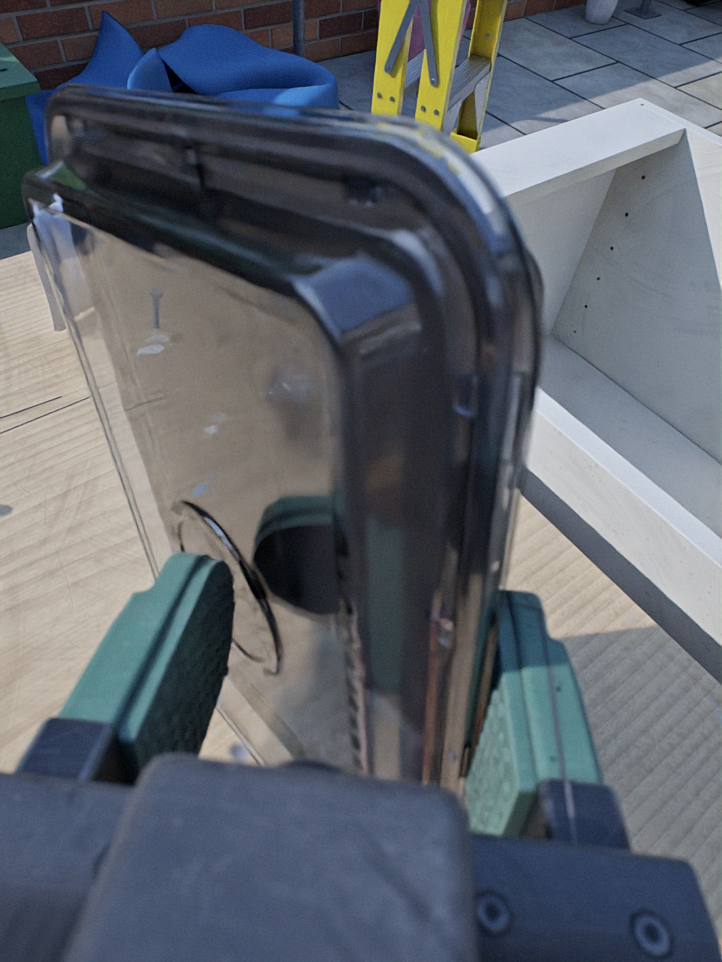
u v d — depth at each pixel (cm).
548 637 11.2
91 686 9.6
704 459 86.8
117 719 9.1
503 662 10.7
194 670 11.6
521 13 299.2
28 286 45.9
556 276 89.2
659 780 28.2
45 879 6.7
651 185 76.5
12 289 45.6
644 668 31.4
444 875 5.1
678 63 278.9
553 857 7.3
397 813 5.5
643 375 90.4
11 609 31.0
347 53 257.5
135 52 194.4
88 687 9.6
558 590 33.7
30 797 7.5
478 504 8.3
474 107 200.3
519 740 9.4
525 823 9.1
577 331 96.6
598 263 87.8
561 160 63.4
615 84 259.6
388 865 5.1
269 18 228.9
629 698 30.4
